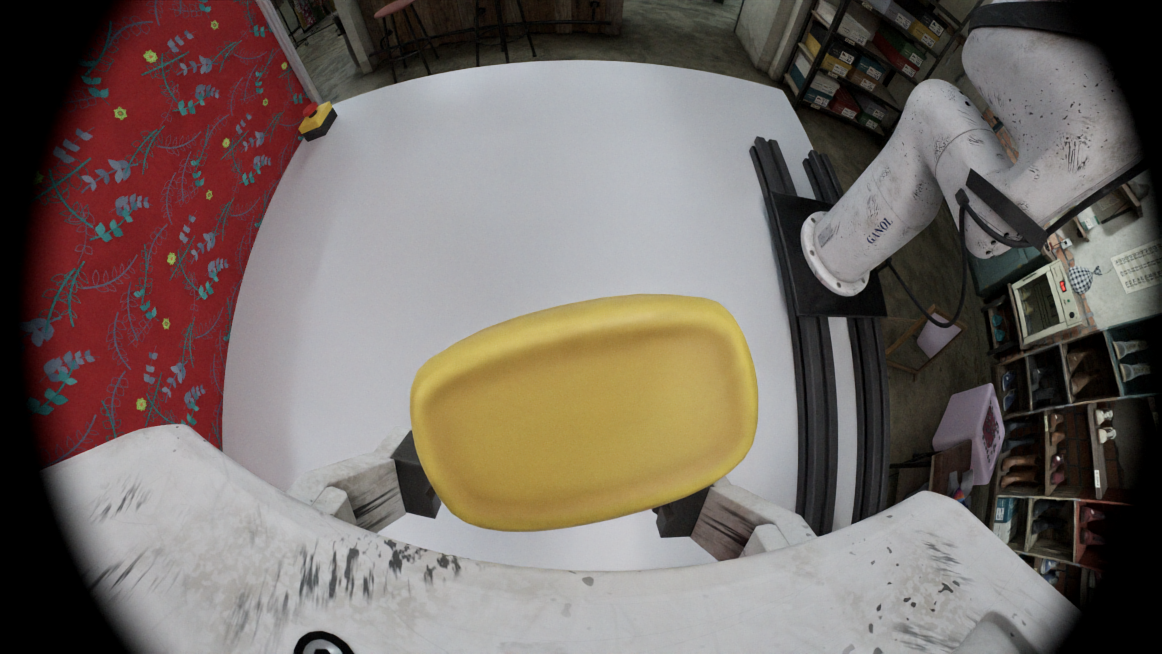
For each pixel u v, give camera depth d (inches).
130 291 5.15
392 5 49.55
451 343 15.83
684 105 21.38
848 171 65.19
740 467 14.25
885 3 28.43
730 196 18.82
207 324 12.64
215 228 12.73
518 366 2.32
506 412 2.30
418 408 2.22
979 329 53.17
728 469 2.37
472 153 19.51
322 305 16.25
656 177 19.04
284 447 13.44
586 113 20.72
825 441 13.29
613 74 22.39
